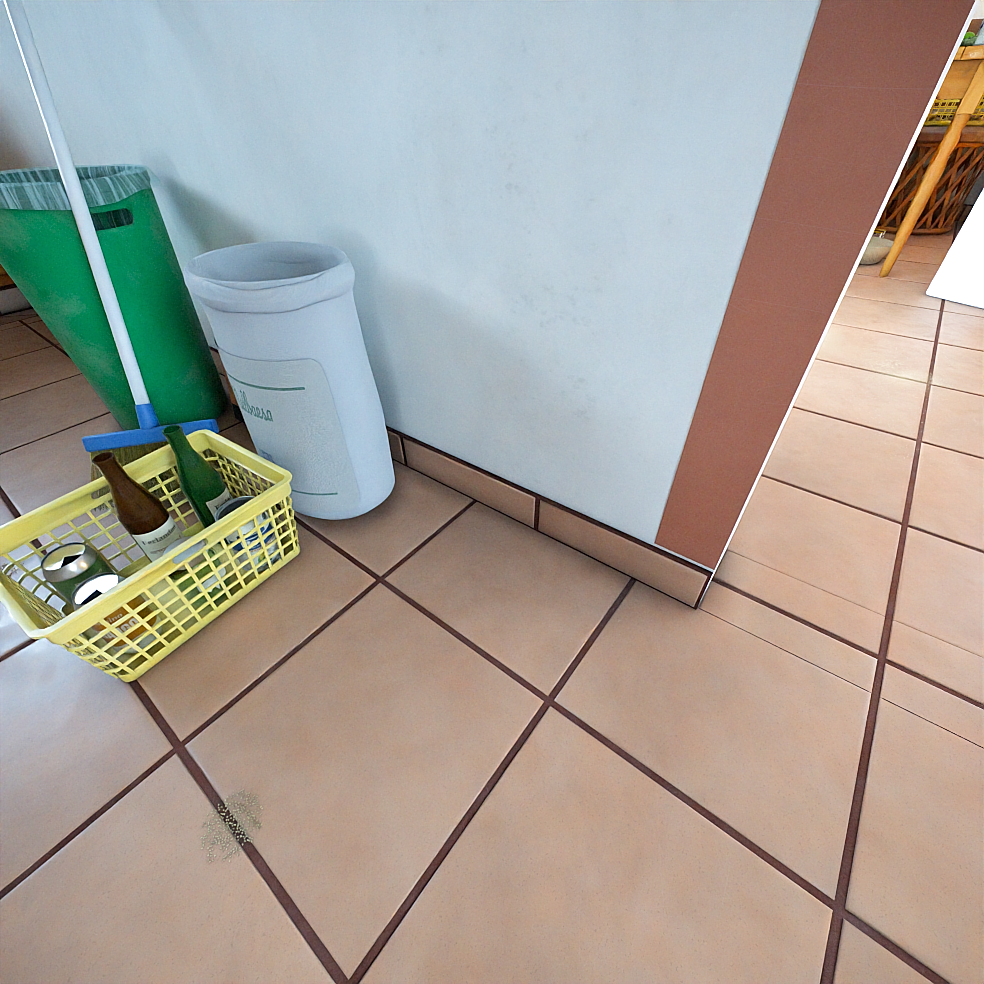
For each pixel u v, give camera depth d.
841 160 0.369
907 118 0.338
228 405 1.247
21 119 1.301
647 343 0.547
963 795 0.523
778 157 0.391
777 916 0.451
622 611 0.721
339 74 0.606
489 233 0.596
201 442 0.839
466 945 0.441
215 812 0.528
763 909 0.455
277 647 0.688
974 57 1.503
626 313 0.543
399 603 0.742
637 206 0.476
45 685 0.652
